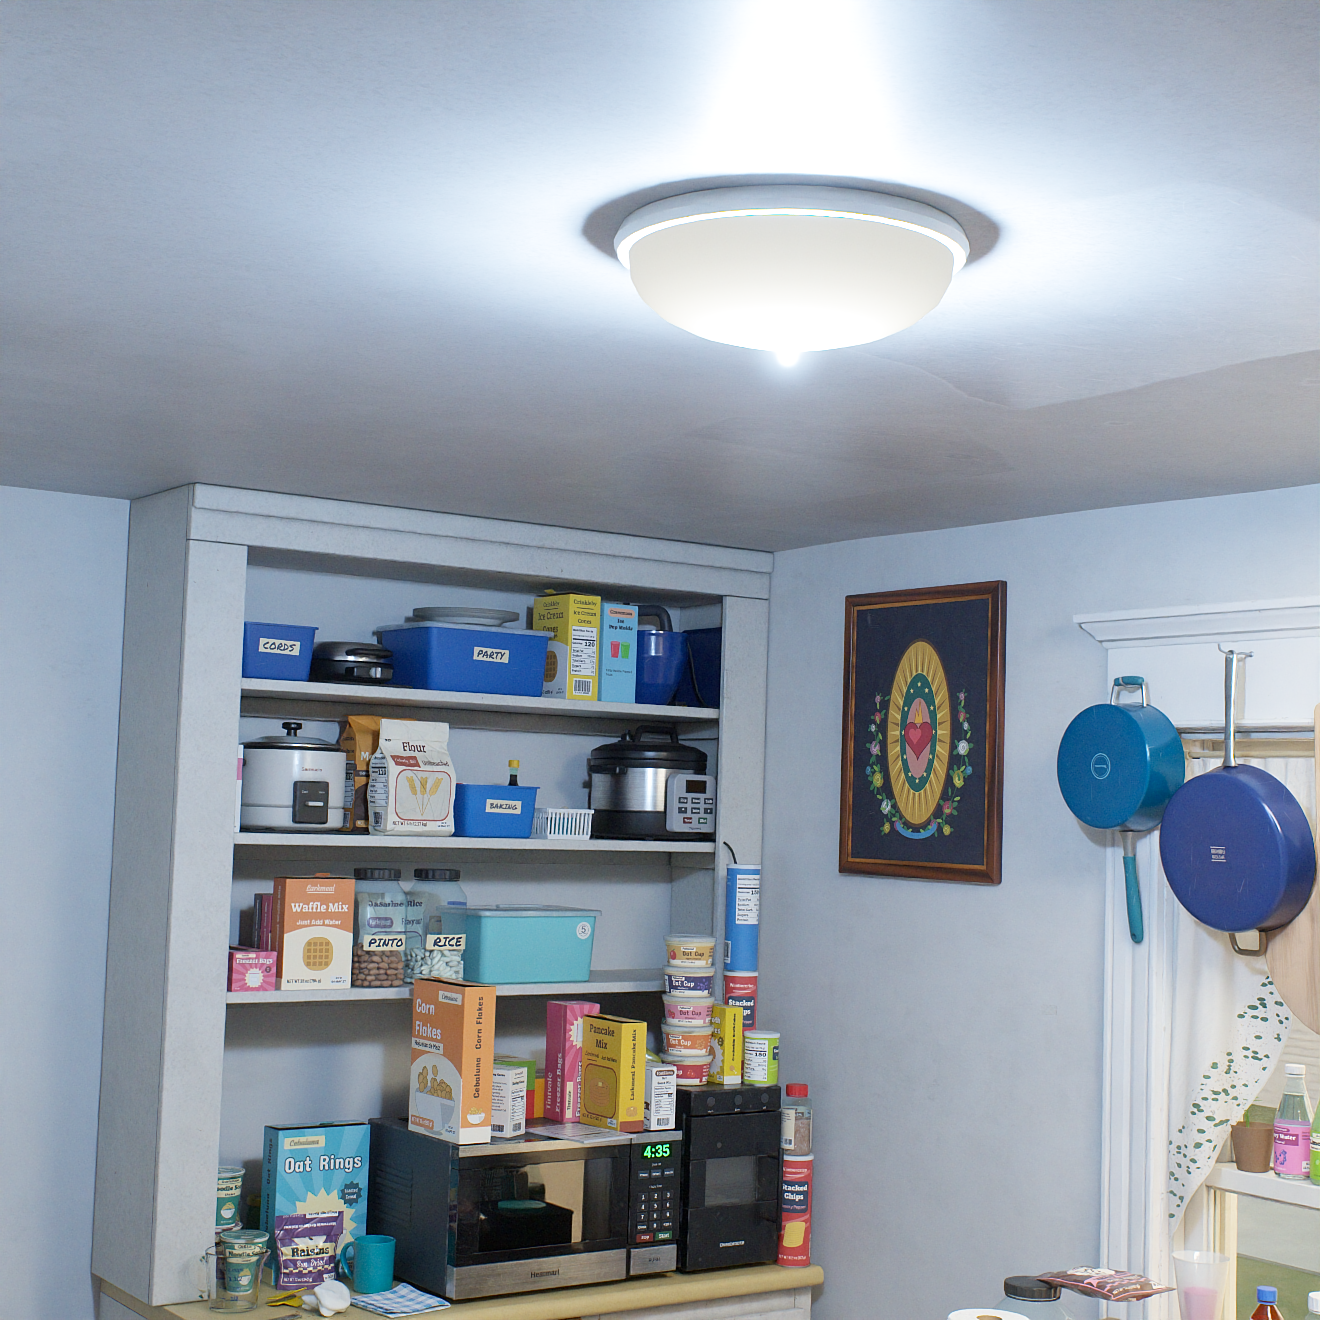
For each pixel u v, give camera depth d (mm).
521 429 3237
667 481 3743
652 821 4614
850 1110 4425
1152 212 1963
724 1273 4307
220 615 4008
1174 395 2826
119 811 4183
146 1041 3982
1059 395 2835
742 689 4718
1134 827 3729
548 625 4567
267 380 2923
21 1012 4086
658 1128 4245
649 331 2527
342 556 4185
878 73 1633
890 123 1746
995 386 2781
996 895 4112
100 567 4217
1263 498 3642
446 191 1989
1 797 4083
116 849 4182
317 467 3710
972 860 4153
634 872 4925
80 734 4178
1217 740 3806
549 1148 4077
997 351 2560
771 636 4763
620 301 2396
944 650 4262
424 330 2585
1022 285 2267
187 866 3948
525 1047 4734
